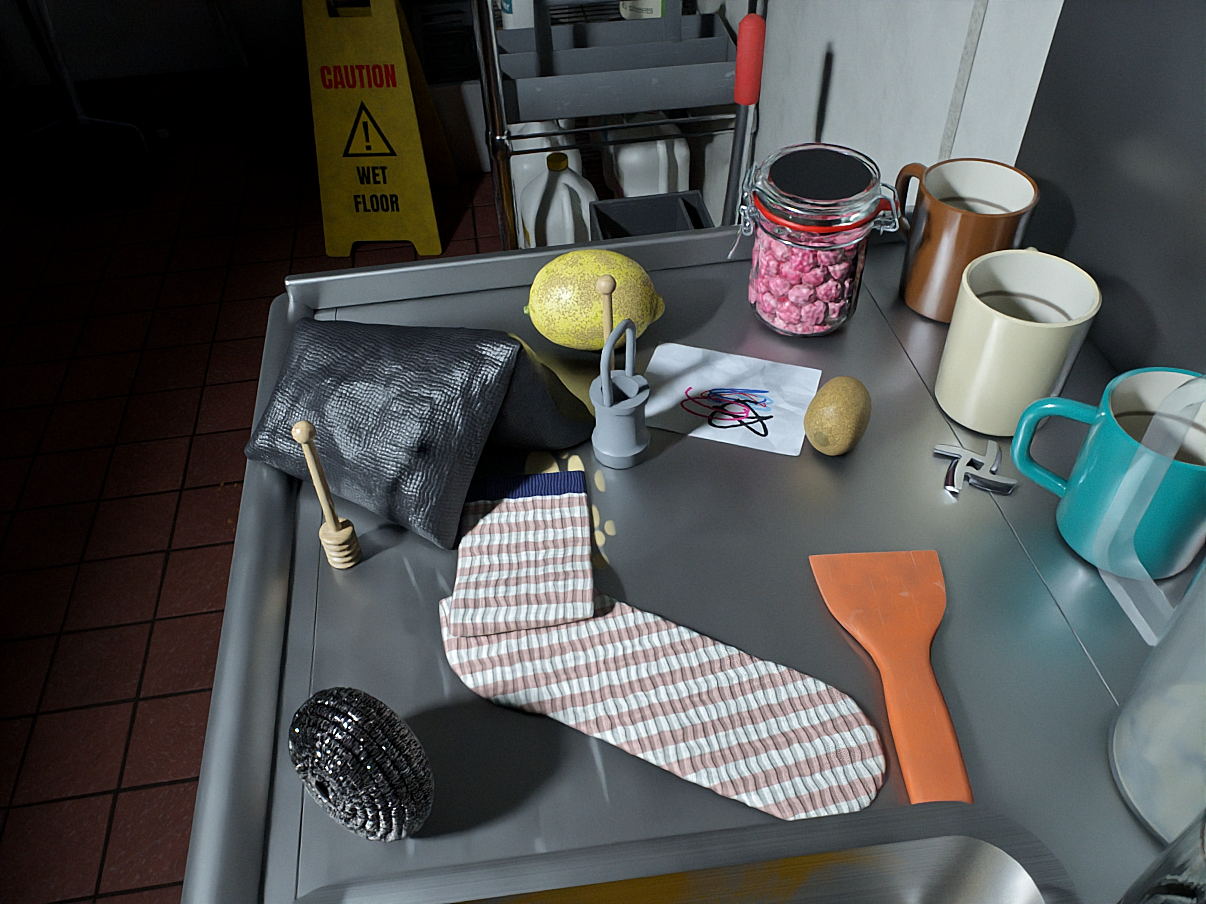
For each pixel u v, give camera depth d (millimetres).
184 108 3087
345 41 2190
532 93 1566
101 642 1640
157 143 2790
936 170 703
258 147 2886
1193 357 603
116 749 1497
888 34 1088
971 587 551
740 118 1180
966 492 603
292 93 2877
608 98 1587
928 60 1002
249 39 2976
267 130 2959
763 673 511
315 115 2274
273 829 463
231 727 489
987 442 633
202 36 2949
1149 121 614
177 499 1873
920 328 720
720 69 1575
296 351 609
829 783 467
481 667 518
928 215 677
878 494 604
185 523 1826
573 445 637
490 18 1436
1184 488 492
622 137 1978
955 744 471
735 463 627
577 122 2665
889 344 708
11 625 1671
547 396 614
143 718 1534
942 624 534
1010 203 706
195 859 445
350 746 414
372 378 583
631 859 383
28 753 1497
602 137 2213
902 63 1062
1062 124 705
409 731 430
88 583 1730
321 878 446
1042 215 746
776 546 577
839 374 686
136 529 1820
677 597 553
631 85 1576
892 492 605
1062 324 566
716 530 587
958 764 464
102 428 2022
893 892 411
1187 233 594
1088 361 688
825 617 540
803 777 469
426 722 501
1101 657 516
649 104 1603
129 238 2547
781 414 658
